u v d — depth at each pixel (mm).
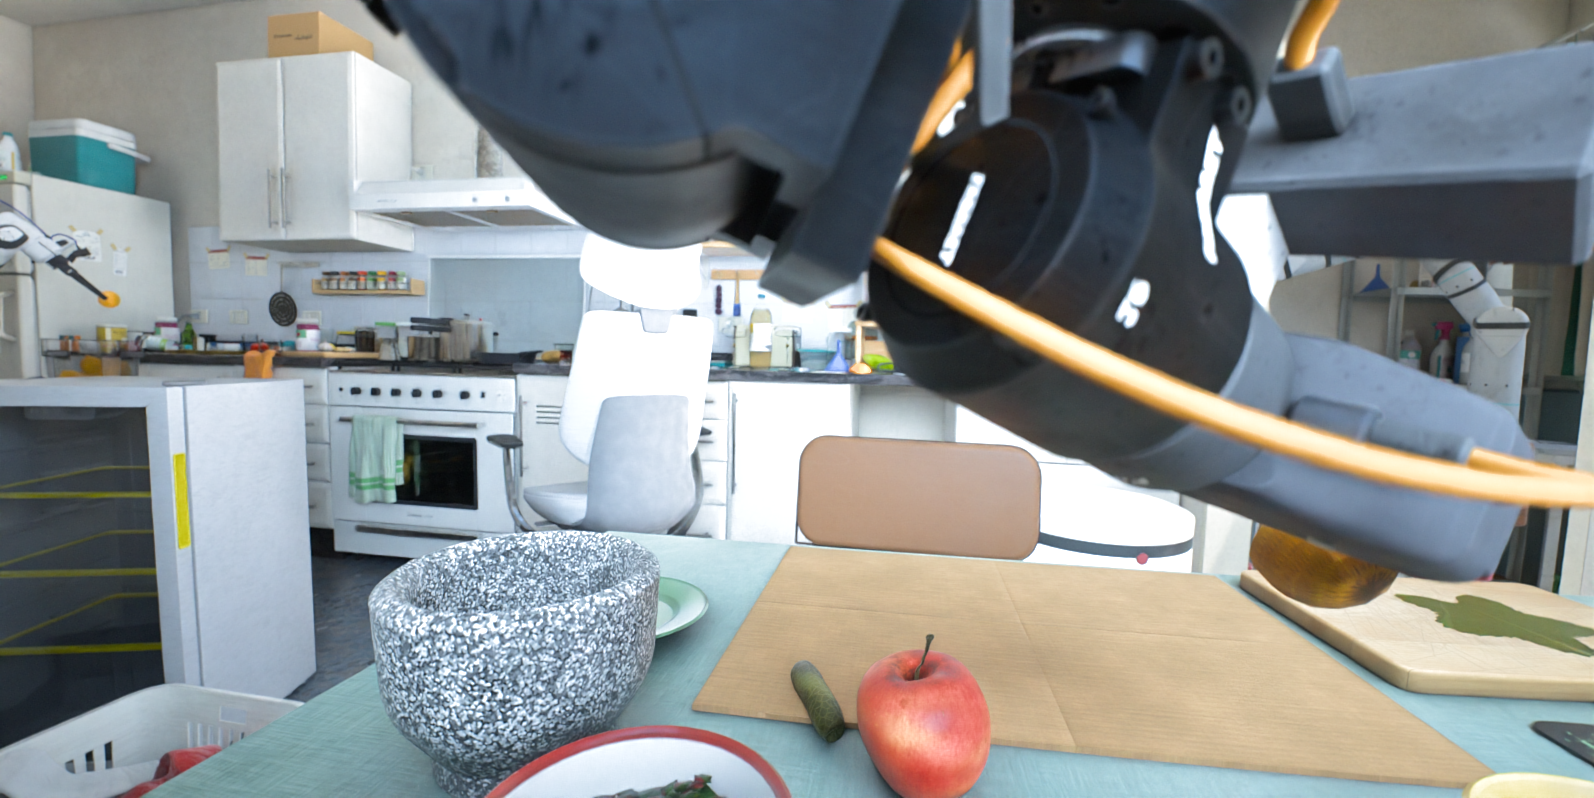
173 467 1232
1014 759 303
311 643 1696
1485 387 1855
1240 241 134
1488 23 2496
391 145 2960
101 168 3008
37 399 1170
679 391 1708
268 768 278
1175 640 430
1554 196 96
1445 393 124
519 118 65
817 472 941
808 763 297
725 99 69
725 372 2274
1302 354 134
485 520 2490
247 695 1168
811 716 317
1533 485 79
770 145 72
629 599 271
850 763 297
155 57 3303
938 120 116
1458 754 301
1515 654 386
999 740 313
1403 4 2542
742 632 429
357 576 2491
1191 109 95
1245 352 116
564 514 1638
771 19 70
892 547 911
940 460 902
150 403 1211
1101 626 452
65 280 2851
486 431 2461
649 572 296
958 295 93
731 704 339
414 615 238
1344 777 288
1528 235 105
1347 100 119
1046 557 1042
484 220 2819
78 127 2916
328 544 2681
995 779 288
